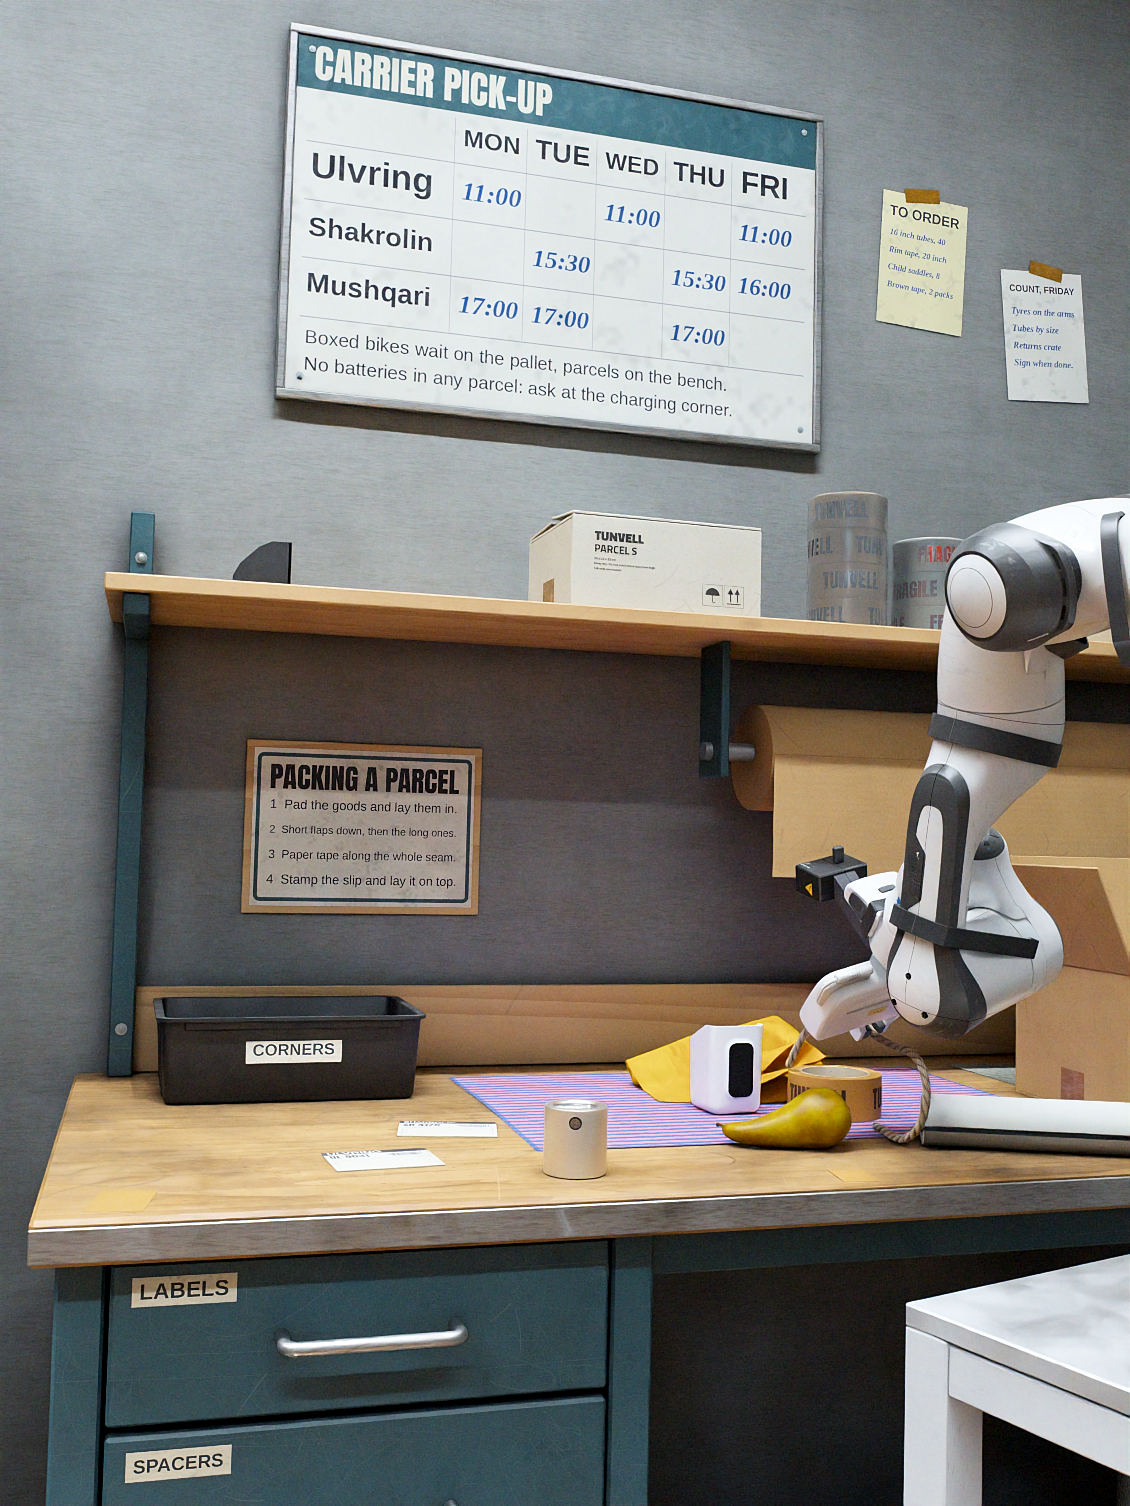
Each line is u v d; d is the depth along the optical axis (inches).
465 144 79.64
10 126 73.54
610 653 80.99
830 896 61.79
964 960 50.76
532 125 80.78
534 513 80.19
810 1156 57.01
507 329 79.75
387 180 78.31
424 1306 49.08
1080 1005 67.50
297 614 69.31
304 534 76.61
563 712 80.05
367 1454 48.29
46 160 73.95
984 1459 84.79
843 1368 82.61
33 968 71.75
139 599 63.83
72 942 72.32
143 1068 72.19
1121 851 79.33
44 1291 71.09
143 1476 46.28
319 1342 46.59
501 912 78.48
